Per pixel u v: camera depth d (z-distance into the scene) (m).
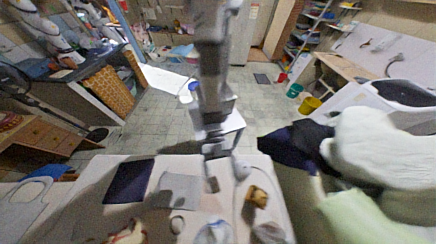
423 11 1.212
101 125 1.677
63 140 1.077
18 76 0.901
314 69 2.140
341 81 1.611
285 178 0.715
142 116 1.868
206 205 0.547
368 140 0.436
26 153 1.007
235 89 2.531
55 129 1.018
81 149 1.459
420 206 0.337
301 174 0.596
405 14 1.327
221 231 0.468
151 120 1.828
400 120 1.024
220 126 0.342
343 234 0.356
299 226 0.607
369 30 1.636
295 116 2.110
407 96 0.977
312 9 2.230
